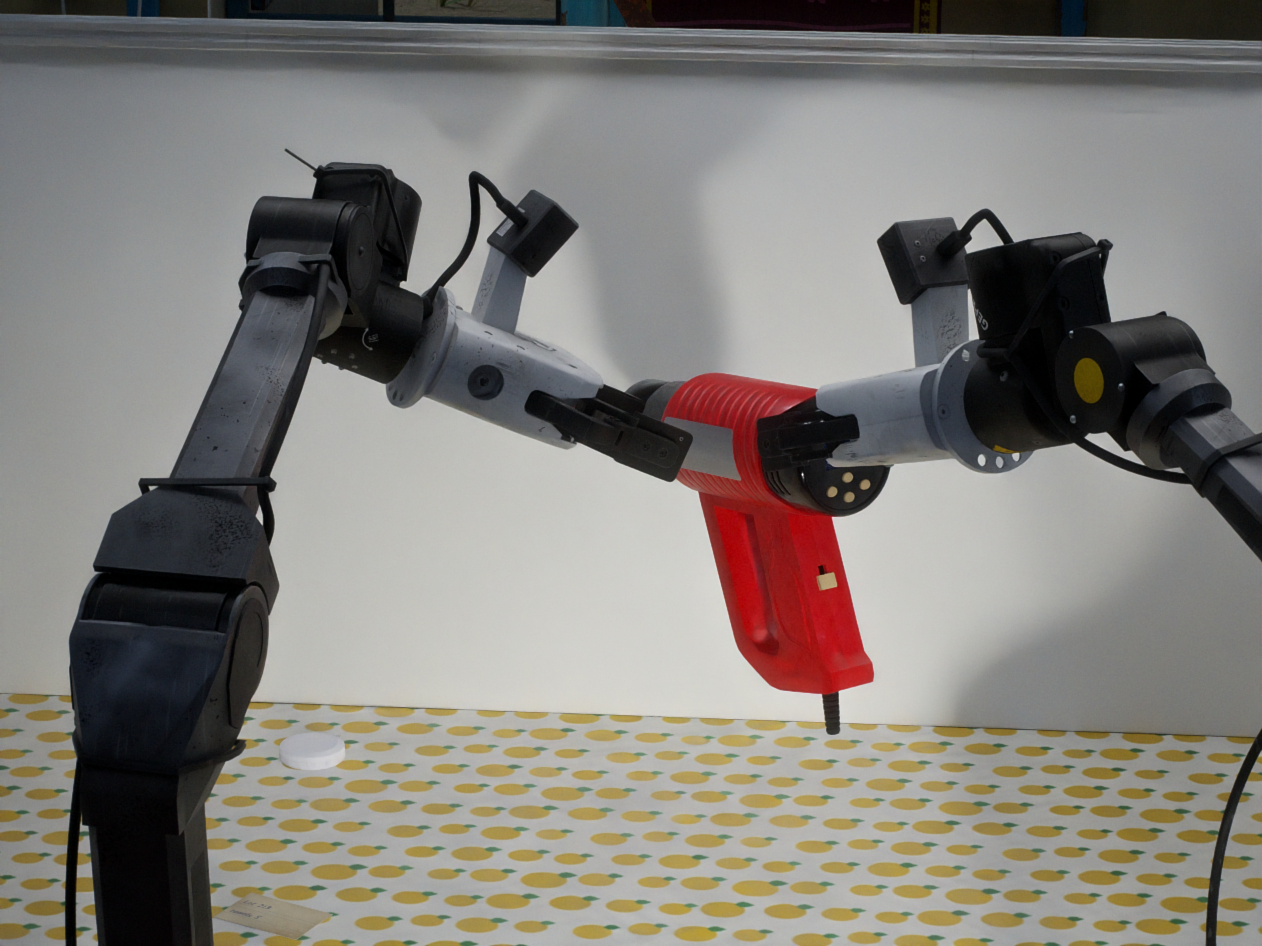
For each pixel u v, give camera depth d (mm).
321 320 1598
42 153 2327
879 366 2335
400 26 2270
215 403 1538
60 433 2398
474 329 1703
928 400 1614
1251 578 2369
